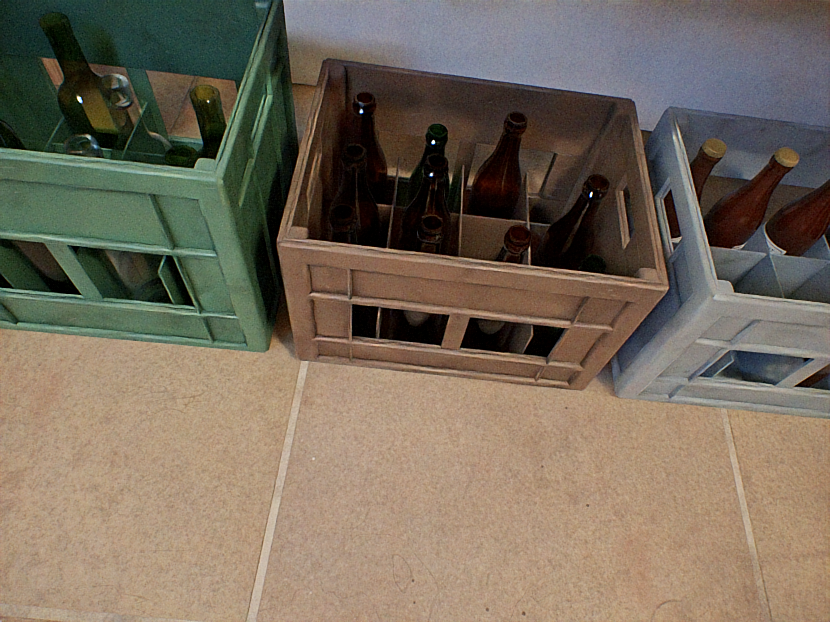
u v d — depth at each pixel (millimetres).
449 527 711
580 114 759
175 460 720
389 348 741
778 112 1069
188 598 645
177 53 729
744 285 869
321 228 803
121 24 699
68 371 765
